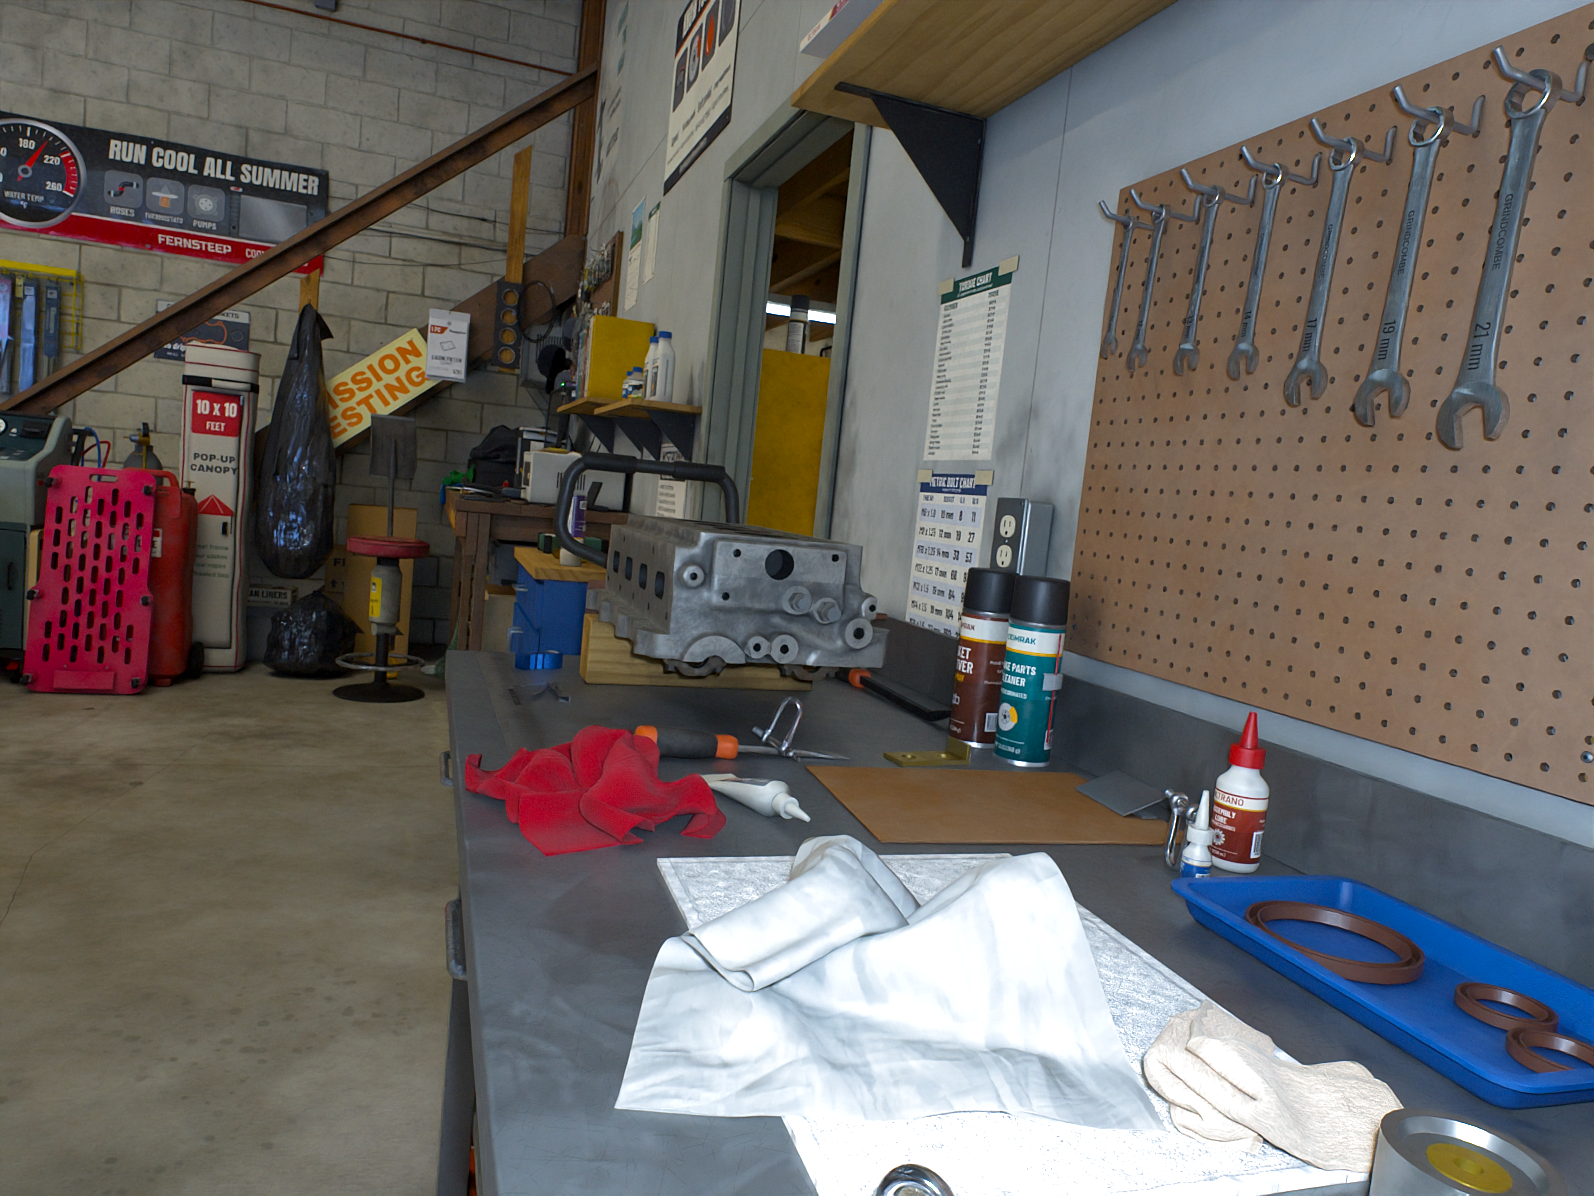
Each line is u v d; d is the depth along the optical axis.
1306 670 0.904
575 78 5.694
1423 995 0.660
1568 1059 0.592
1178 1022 0.532
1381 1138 0.396
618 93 4.989
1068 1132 0.469
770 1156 0.437
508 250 5.698
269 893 2.748
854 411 1.972
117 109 5.849
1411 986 0.672
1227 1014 0.571
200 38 5.940
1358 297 0.877
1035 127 1.426
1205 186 0.978
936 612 1.605
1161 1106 0.498
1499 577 0.748
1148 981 0.637
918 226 1.758
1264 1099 0.444
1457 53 0.832
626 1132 0.444
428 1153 1.778
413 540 5.173
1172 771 1.054
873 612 1.199
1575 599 0.697
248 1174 1.682
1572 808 0.713
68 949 2.347
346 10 6.165
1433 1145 0.399
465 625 4.748
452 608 6.138
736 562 1.143
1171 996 0.619
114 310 5.960
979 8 1.219
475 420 6.682
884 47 1.347
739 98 2.913
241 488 5.219
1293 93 0.991
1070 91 1.350
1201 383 1.050
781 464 3.400
